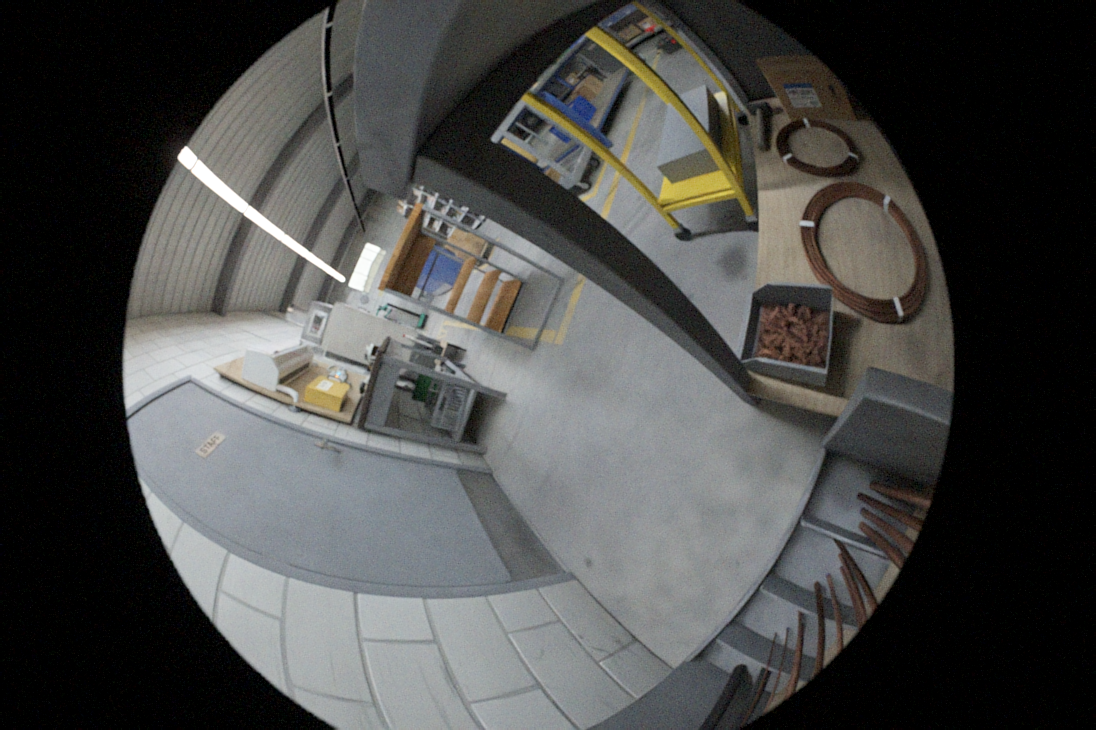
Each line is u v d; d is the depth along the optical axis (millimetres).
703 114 561
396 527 804
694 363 787
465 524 1011
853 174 210
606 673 390
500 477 1544
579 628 578
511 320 2136
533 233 210
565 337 1442
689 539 599
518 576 794
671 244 994
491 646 442
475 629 488
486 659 392
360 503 826
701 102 571
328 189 3479
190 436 382
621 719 164
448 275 4801
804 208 371
